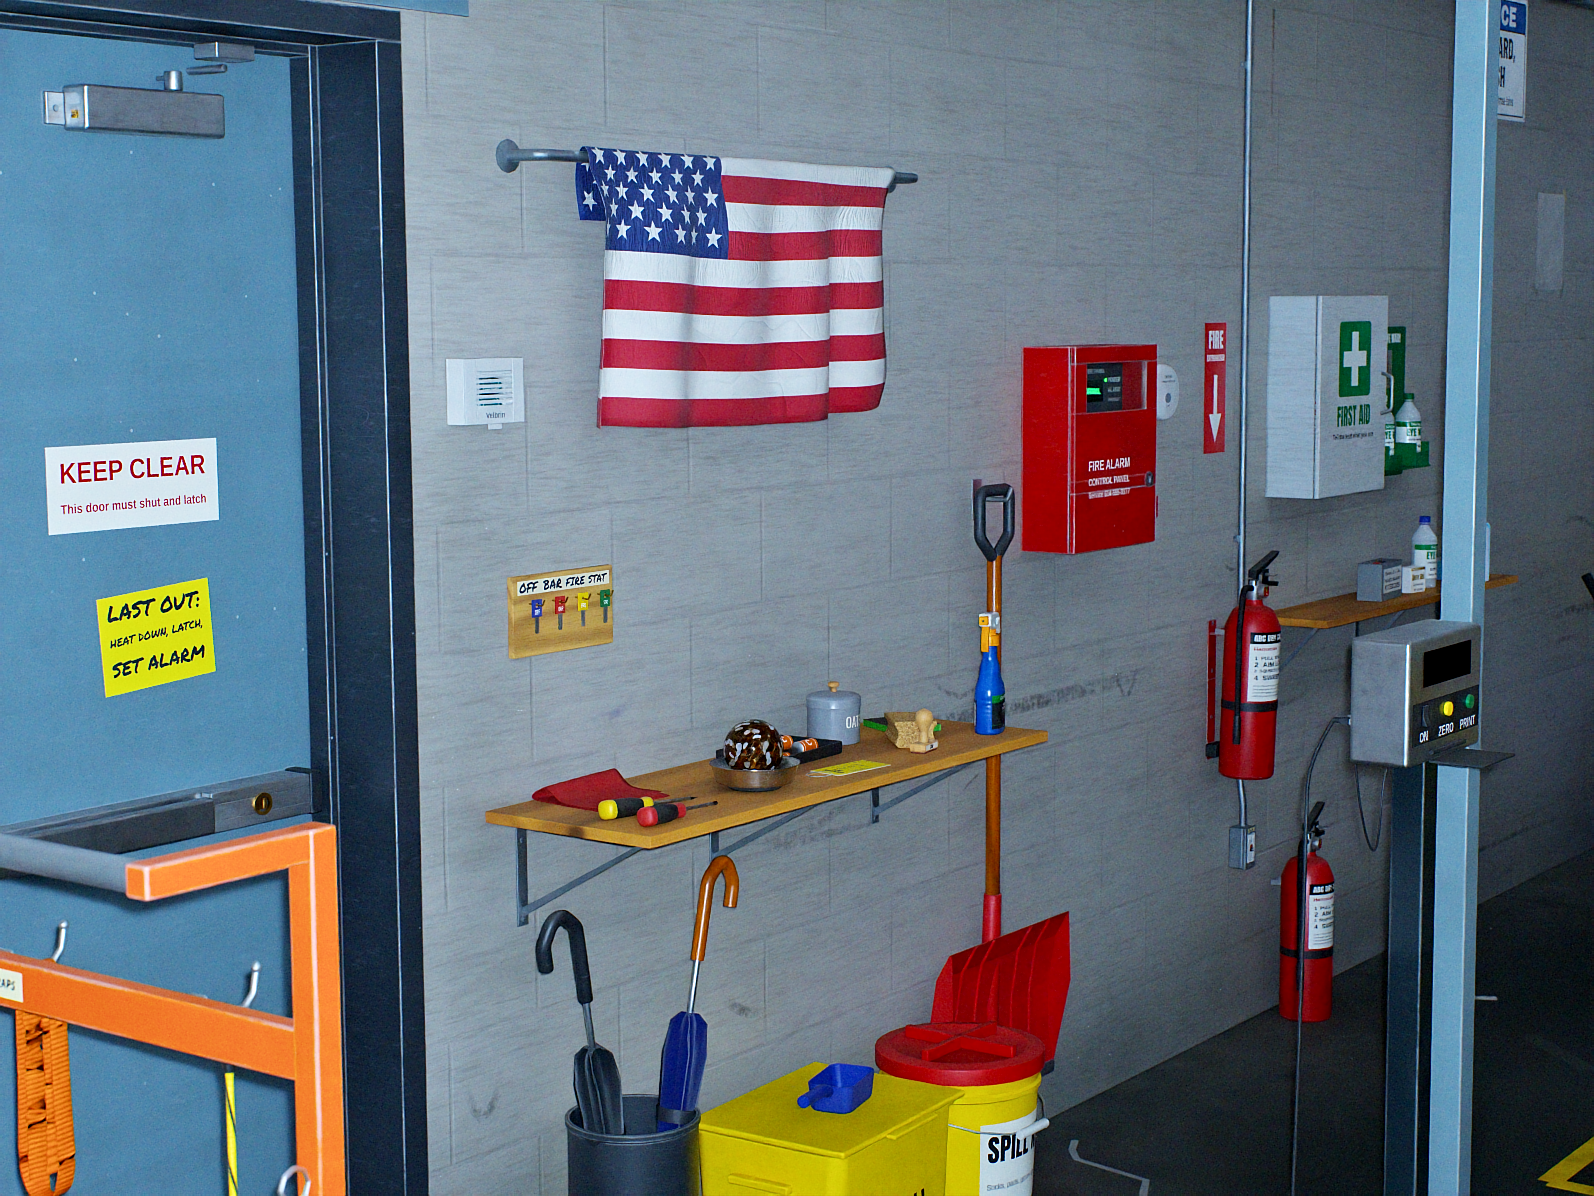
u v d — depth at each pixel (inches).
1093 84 210.77
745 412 170.61
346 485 150.51
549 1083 164.09
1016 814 208.52
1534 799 303.84
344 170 148.01
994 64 198.50
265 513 149.96
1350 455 242.97
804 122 179.27
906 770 170.88
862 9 183.97
